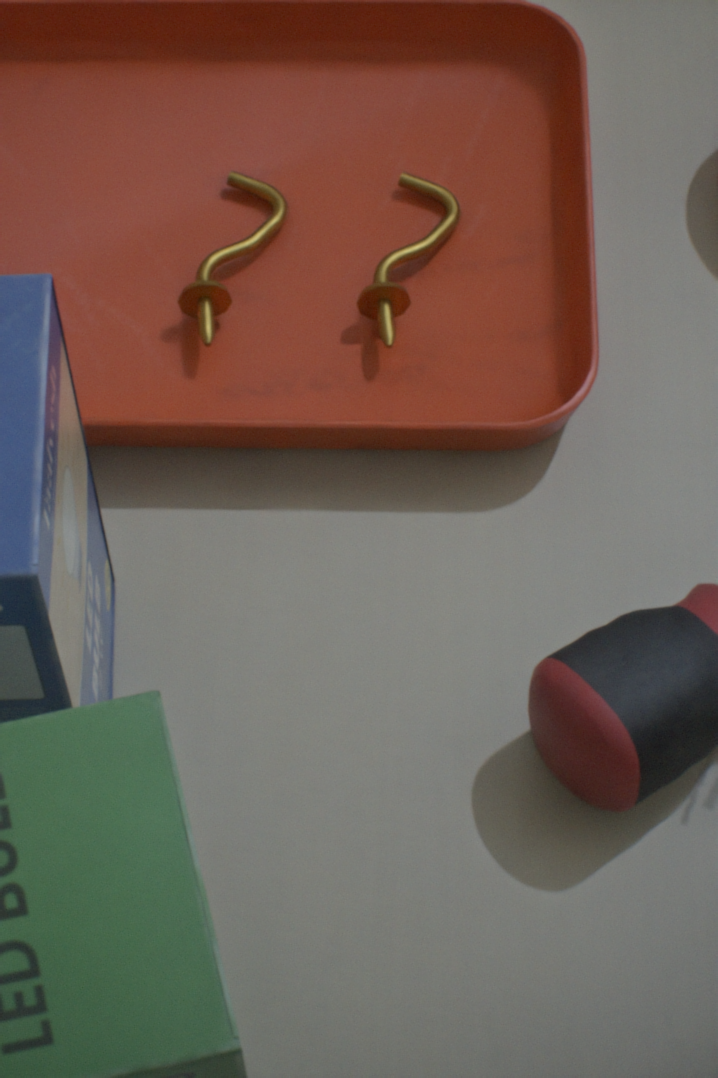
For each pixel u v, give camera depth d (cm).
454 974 48.9
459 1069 47.9
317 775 51.4
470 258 58.0
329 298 57.5
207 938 37.2
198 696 52.5
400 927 49.5
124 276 58.1
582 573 53.7
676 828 50.4
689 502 54.6
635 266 58.0
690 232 58.5
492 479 55.1
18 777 38.7
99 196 59.4
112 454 55.8
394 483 55.1
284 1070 48.0
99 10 60.8
